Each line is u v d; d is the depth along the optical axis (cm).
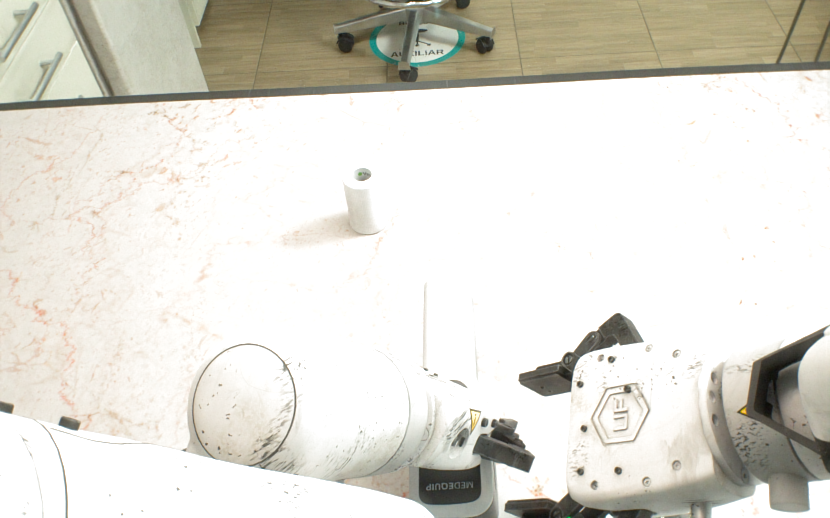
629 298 74.8
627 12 255.9
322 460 32.2
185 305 78.0
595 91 96.8
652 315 73.3
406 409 39.3
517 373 70.0
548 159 89.0
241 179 90.2
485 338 72.8
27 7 132.5
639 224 81.2
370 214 80.2
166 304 78.2
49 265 83.0
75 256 83.6
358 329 74.5
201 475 22.4
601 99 95.6
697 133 90.2
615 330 49.5
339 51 252.1
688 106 93.6
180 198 88.7
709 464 38.0
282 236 83.6
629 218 81.9
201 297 78.5
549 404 67.6
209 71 249.2
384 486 63.6
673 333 71.8
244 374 31.8
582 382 46.7
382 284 78.1
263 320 76.0
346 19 264.7
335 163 91.0
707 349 41.2
